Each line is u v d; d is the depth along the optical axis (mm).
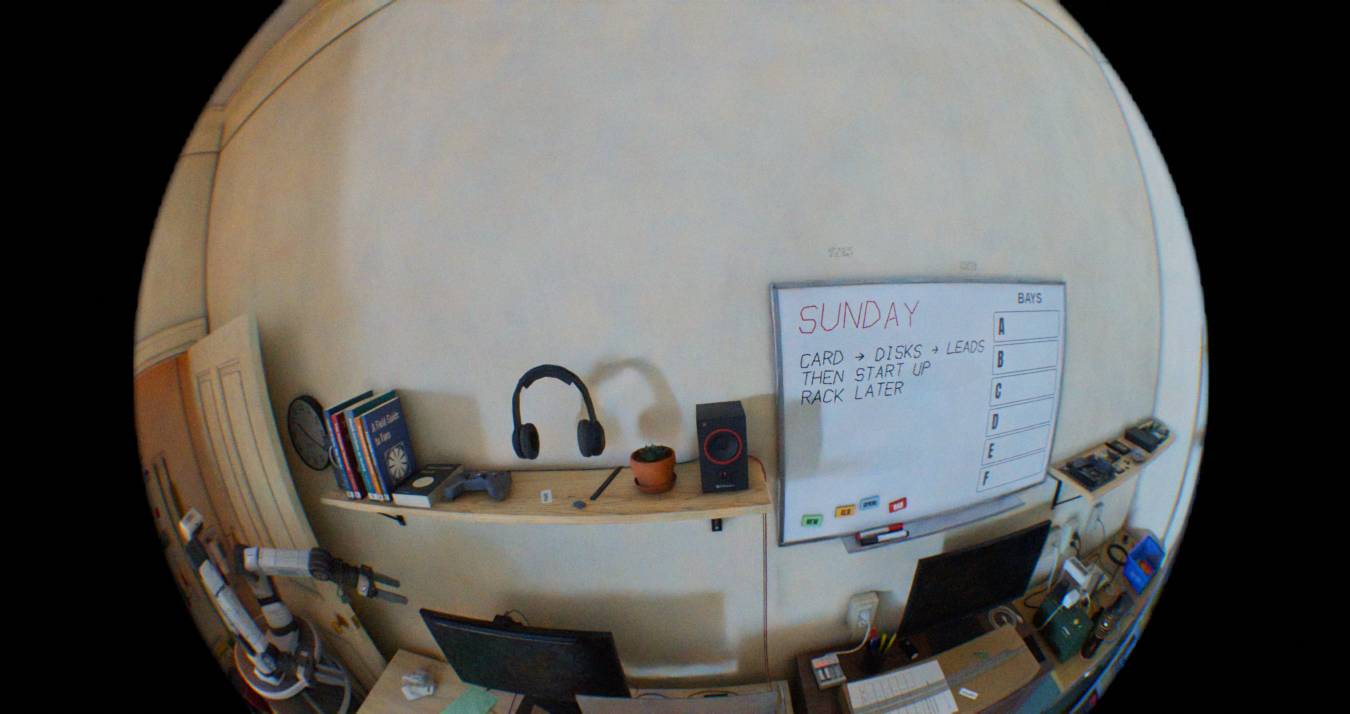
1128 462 714
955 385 887
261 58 540
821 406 915
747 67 763
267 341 970
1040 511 970
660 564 1038
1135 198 675
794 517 979
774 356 907
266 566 642
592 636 842
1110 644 468
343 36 715
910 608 902
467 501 838
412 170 842
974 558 852
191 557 369
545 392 949
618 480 907
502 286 900
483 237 877
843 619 1069
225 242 893
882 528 955
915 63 718
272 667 469
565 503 820
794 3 705
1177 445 616
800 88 768
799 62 751
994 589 871
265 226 879
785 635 1087
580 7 733
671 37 752
